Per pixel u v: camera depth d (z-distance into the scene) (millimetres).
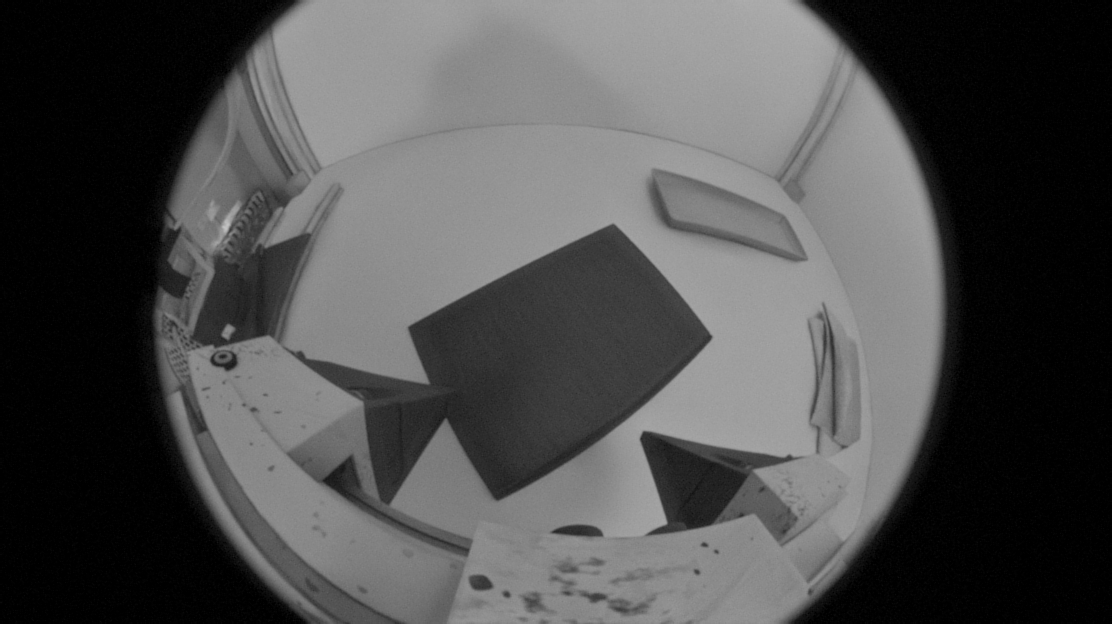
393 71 187
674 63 201
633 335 160
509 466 121
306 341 151
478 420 132
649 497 121
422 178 247
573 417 135
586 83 255
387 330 163
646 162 282
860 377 148
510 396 139
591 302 169
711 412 146
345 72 149
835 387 131
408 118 271
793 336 177
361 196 237
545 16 153
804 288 209
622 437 140
